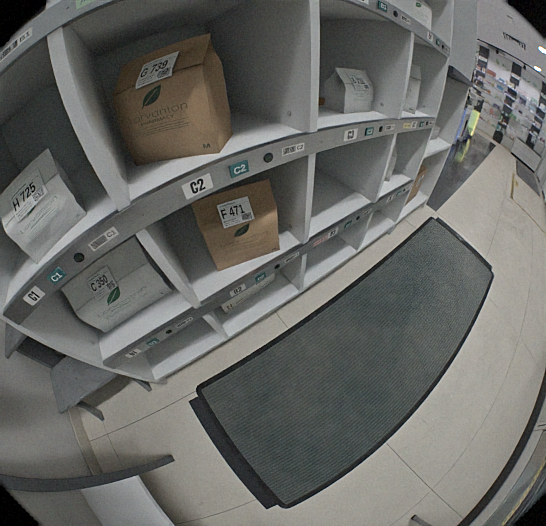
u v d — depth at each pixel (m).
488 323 0.749
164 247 0.406
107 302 0.406
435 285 0.907
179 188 0.273
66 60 0.061
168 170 0.294
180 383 0.723
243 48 0.299
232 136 0.354
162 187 0.257
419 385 0.653
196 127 0.268
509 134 2.606
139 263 0.426
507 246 1.035
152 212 0.270
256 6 0.186
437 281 0.919
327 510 0.401
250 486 0.483
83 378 0.484
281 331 0.845
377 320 0.836
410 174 0.800
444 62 0.341
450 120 0.741
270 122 0.393
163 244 0.414
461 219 1.196
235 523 0.369
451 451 0.446
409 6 0.148
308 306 0.902
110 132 0.268
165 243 0.461
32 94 0.133
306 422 0.628
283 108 0.348
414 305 0.858
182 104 0.234
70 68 0.074
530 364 0.534
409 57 0.280
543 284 0.796
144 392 0.689
